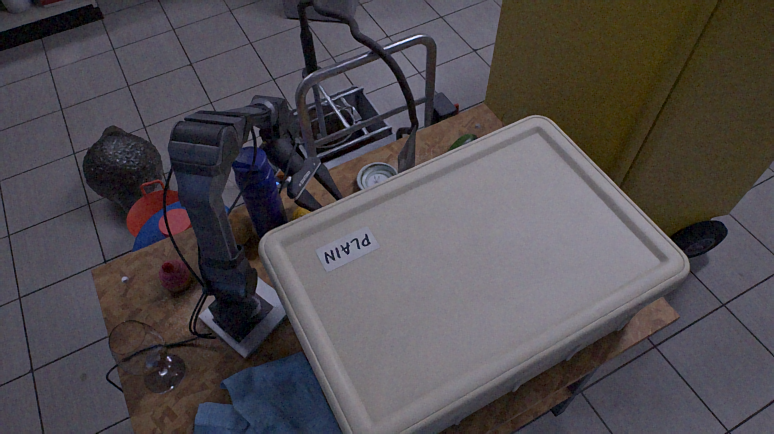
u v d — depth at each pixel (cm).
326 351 83.6
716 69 120.3
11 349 186.9
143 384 105.1
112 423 172.1
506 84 199.8
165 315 113.0
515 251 93.6
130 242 209.6
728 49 116.0
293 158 113.6
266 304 111.7
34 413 174.6
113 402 175.8
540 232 95.5
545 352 82.4
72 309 194.6
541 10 161.9
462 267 92.2
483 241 94.9
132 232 189.8
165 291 116.1
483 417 99.6
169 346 108.8
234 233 116.4
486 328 86.0
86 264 204.8
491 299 88.7
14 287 200.3
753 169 162.4
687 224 182.3
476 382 80.2
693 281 192.8
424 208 99.2
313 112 204.2
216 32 279.0
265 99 104.4
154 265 119.7
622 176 143.9
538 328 85.7
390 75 257.0
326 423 99.5
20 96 257.1
